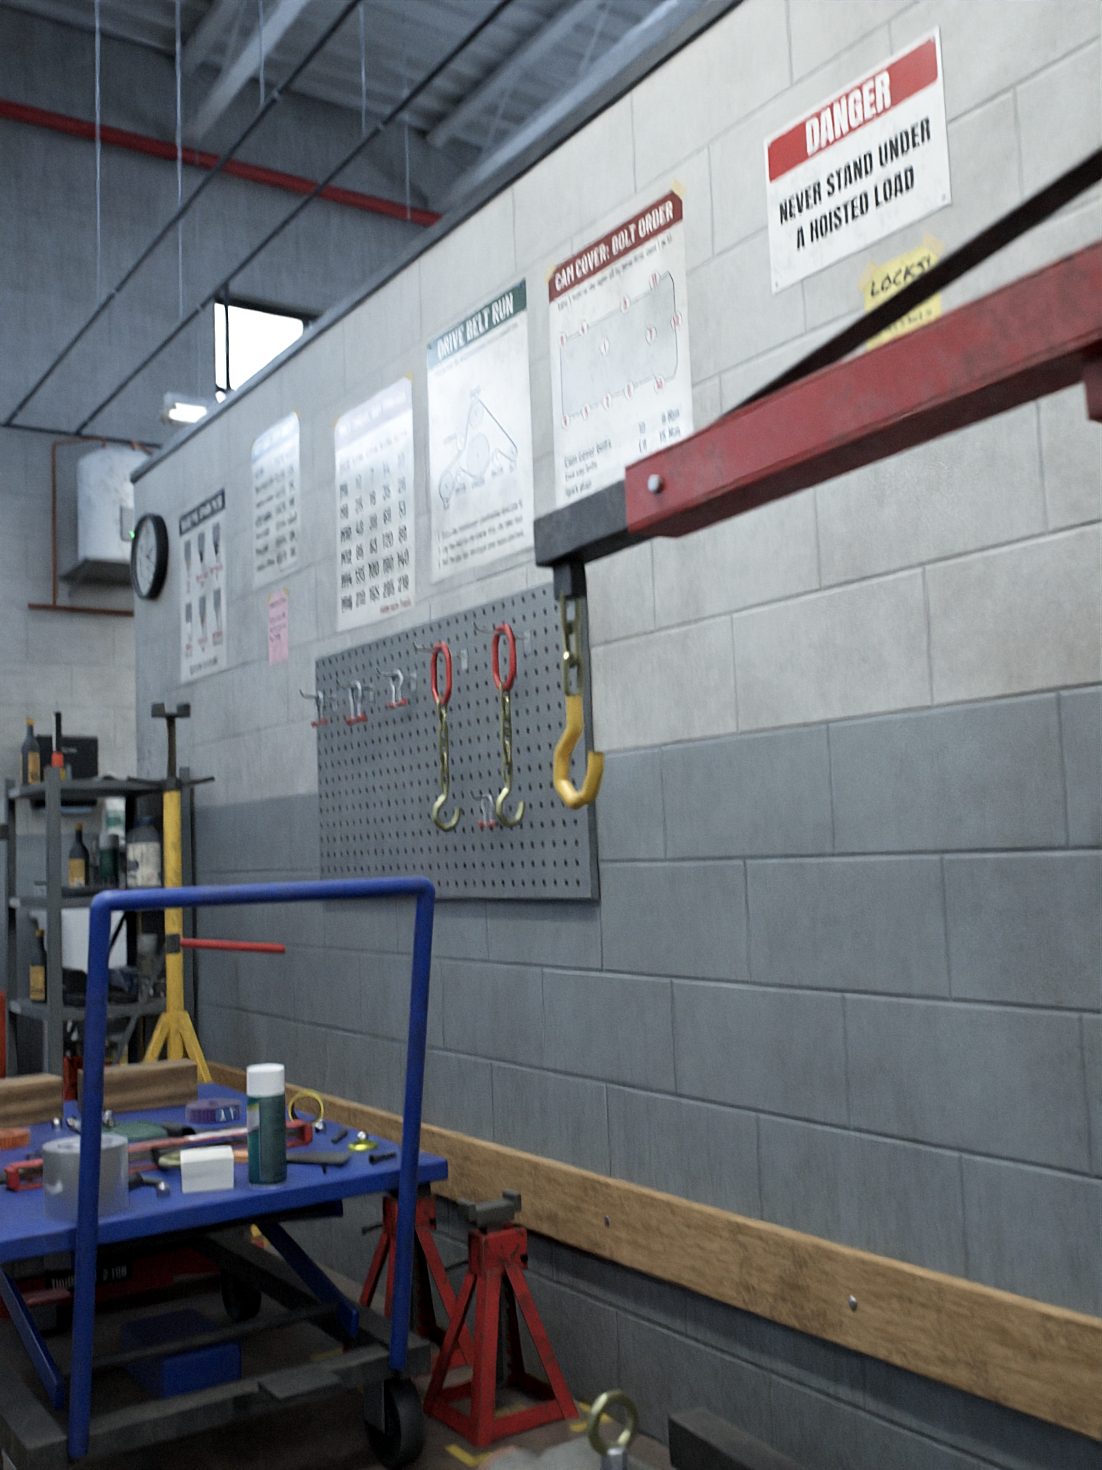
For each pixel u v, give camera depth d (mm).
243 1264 2845
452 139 8088
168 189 7052
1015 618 1799
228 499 4170
